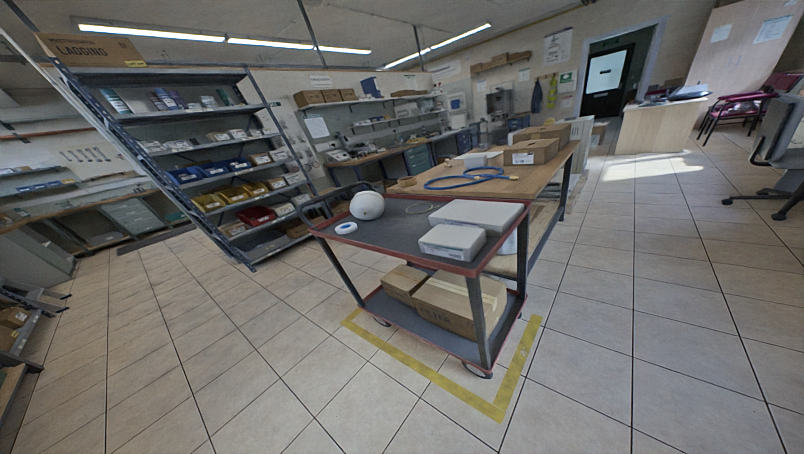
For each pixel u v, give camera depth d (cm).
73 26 215.4
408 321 108.9
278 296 172.9
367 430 85.9
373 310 119.6
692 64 358.8
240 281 203.5
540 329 110.4
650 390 81.6
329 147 284.6
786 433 66.8
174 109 160.2
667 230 161.0
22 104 324.5
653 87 419.7
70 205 328.1
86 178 368.0
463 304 90.4
